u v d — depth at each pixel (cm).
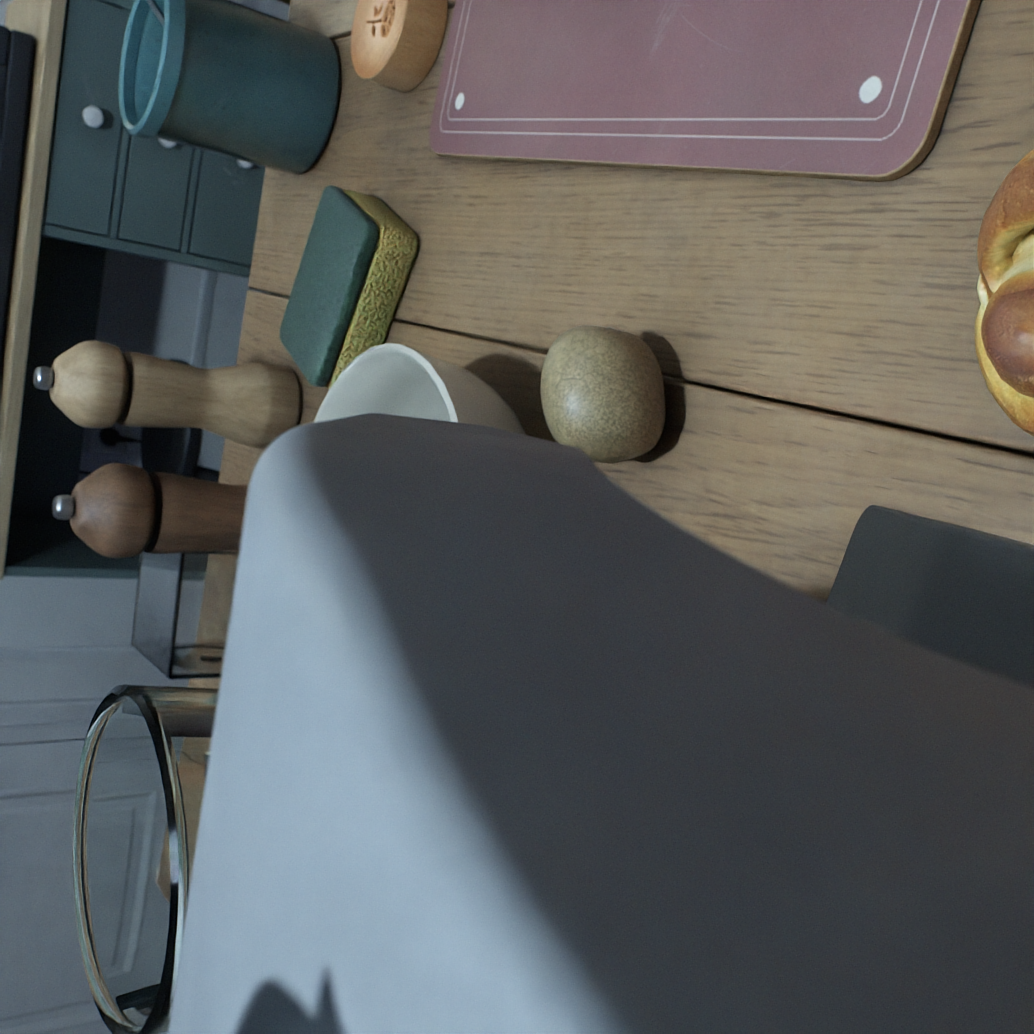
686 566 5.4
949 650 9.6
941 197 29.4
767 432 34.1
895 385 30.3
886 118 30.4
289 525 5.0
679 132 37.4
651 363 36.3
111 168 168.9
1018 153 27.6
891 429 30.4
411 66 52.5
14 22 180.7
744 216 35.4
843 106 31.6
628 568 5.2
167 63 55.6
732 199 35.8
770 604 5.2
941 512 28.9
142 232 174.3
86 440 220.2
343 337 54.1
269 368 63.4
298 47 59.9
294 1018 5.2
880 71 30.6
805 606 5.2
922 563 10.1
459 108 49.6
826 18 32.3
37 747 232.7
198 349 226.7
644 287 39.2
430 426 9.7
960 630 9.5
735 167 35.1
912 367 29.9
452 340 50.1
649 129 38.7
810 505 32.5
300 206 65.5
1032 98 27.4
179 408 60.0
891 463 30.3
